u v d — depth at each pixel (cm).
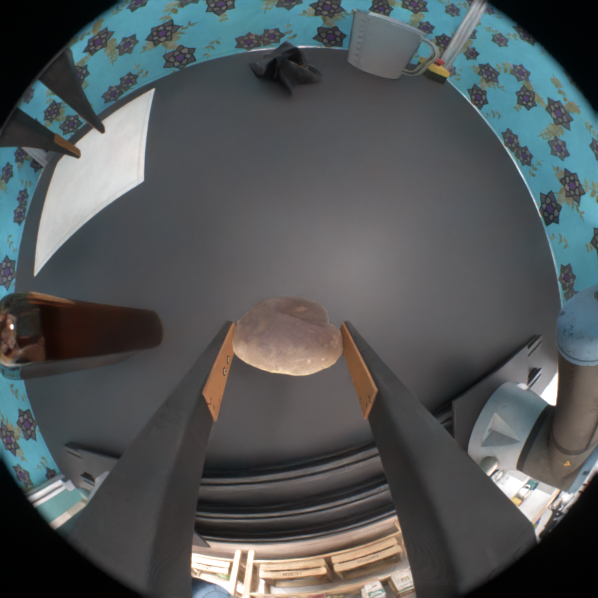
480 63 16.9
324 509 15.9
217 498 16.8
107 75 14.1
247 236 21.2
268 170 22.4
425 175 24.1
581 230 14.8
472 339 21.5
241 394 19.2
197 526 15.3
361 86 26.6
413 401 5.6
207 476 15.9
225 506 16.2
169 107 23.6
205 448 5.3
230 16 14.7
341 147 23.6
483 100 26.8
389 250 22.1
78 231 19.8
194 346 19.4
